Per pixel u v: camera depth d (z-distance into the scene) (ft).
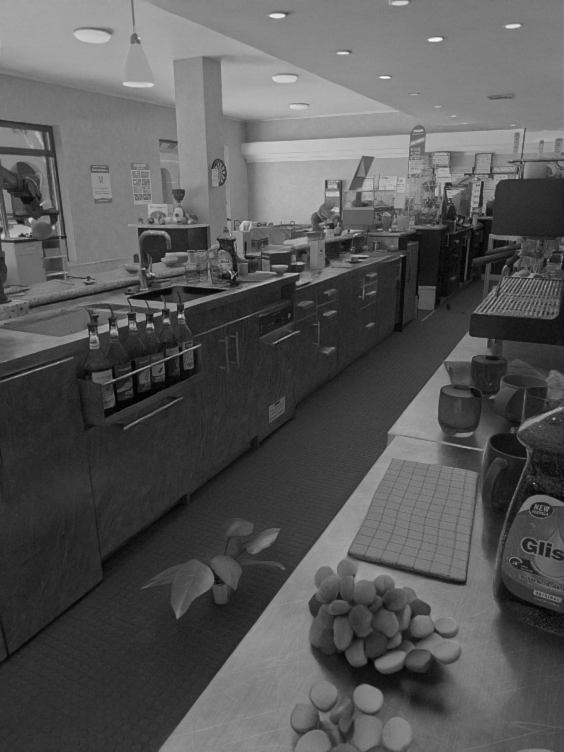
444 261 22.318
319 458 9.780
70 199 28.654
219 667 5.495
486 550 2.394
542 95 20.516
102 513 6.501
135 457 6.893
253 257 10.524
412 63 15.198
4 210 26.054
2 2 15.786
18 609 5.589
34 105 26.078
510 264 4.861
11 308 5.983
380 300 16.093
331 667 1.812
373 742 1.489
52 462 5.722
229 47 20.886
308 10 10.683
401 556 2.329
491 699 1.694
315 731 1.528
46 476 5.677
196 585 5.654
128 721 4.940
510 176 35.277
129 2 15.868
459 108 23.610
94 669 5.483
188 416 7.793
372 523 2.562
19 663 5.559
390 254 16.915
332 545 2.436
